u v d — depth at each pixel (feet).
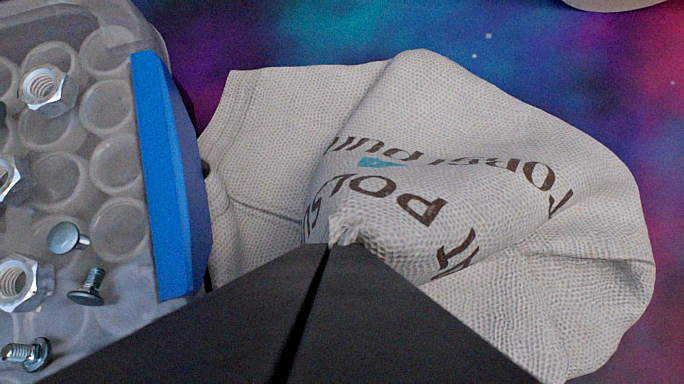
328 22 0.877
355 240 0.370
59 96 0.545
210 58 0.873
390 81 0.715
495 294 0.668
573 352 0.653
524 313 0.637
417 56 0.727
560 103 0.794
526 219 0.508
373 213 0.383
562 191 0.551
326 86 0.796
